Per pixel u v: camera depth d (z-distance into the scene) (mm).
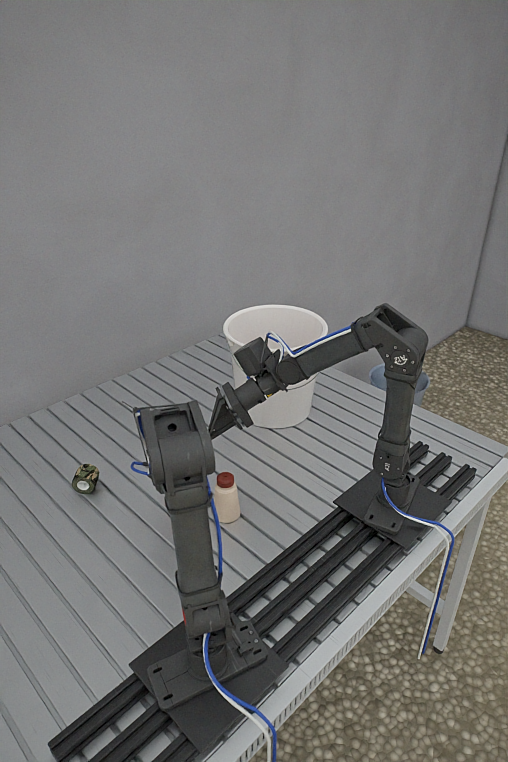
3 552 1136
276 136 2033
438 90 2665
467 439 1452
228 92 1810
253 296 2276
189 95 1712
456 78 2737
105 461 1384
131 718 853
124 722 848
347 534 1133
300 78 2009
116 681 903
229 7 1695
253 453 1408
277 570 1055
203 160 1841
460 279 3685
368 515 1155
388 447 1103
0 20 1285
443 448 1419
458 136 2962
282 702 875
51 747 791
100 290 1749
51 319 1666
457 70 2716
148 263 1841
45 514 1228
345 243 2596
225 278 2122
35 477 1334
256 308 1551
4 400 1656
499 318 3855
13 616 1008
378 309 1027
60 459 1392
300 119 2086
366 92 2296
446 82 2687
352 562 1108
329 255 2542
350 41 2118
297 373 1138
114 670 919
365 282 2852
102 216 1657
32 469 1360
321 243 2466
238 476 1332
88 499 1269
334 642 963
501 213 3576
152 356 2008
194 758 803
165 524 1200
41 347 1677
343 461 1378
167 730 849
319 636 969
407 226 2939
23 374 1669
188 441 747
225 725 809
